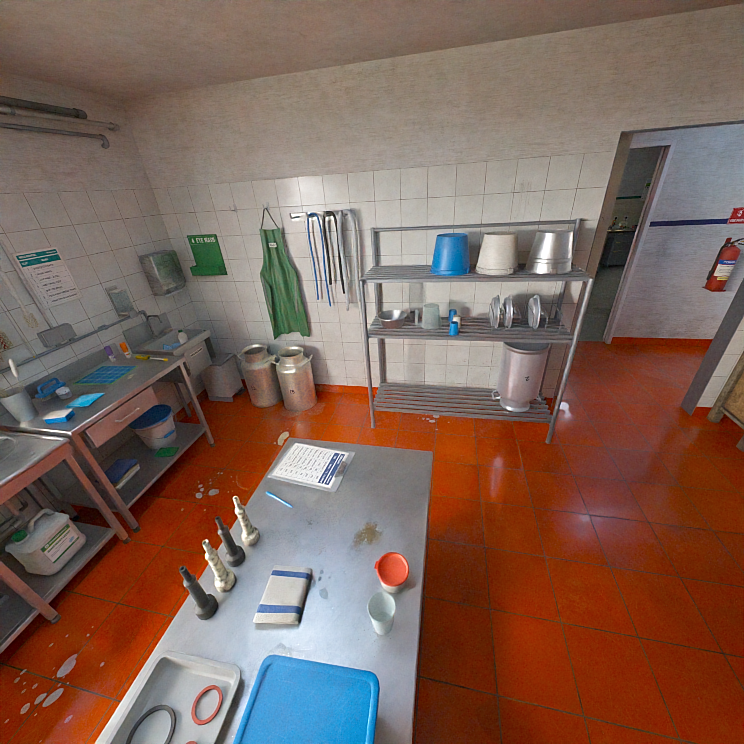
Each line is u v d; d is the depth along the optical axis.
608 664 1.445
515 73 1.985
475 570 1.826
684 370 3.449
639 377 3.388
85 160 2.286
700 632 1.522
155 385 2.933
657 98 1.914
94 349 2.407
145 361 2.417
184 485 2.502
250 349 3.274
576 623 1.583
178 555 2.013
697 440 2.572
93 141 2.330
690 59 1.813
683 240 3.396
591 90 1.954
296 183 2.547
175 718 0.756
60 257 2.164
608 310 5.036
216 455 2.769
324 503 1.251
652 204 3.300
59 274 2.163
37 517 1.763
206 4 1.351
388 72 2.104
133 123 2.572
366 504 1.235
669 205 3.277
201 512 2.277
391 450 1.477
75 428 1.744
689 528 1.958
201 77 2.168
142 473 2.329
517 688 1.395
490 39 1.899
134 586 1.867
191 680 0.814
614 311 3.930
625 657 1.462
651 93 1.909
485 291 2.661
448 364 3.060
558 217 2.306
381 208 2.511
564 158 2.138
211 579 1.029
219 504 2.326
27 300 2.008
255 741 0.611
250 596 0.978
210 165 2.611
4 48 1.594
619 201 7.119
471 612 1.650
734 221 3.235
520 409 2.698
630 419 2.835
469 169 2.273
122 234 2.570
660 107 1.930
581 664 1.450
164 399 3.035
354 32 1.691
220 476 2.558
